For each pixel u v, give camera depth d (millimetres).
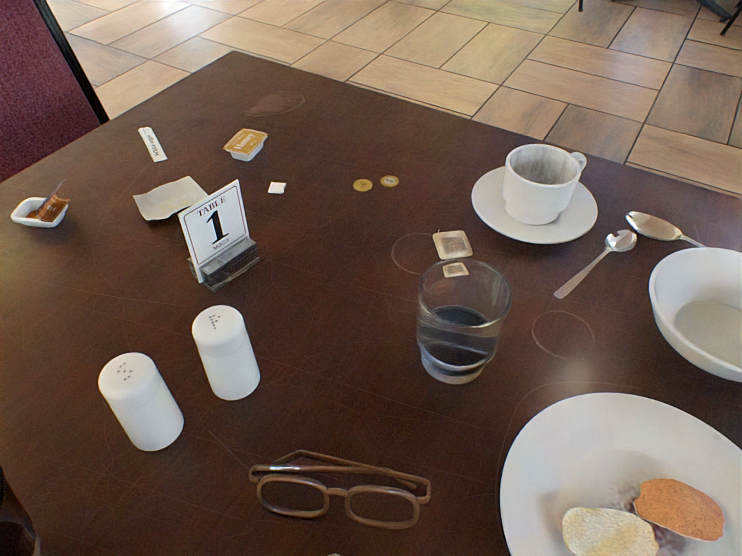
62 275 590
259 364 510
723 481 418
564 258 604
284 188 693
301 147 756
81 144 763
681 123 2191
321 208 665
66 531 408
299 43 2714
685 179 1938
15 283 582
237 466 442
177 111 823
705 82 2423
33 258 608
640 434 446
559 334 532
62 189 693
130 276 588
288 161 733
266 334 534
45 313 553
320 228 640
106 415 474
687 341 454
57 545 401
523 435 437
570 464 434
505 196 626
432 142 763
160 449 452
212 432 463
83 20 2921
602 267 594
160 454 450
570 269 593
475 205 639
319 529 408
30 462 445
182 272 592
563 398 484
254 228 641
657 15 2933
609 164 725
